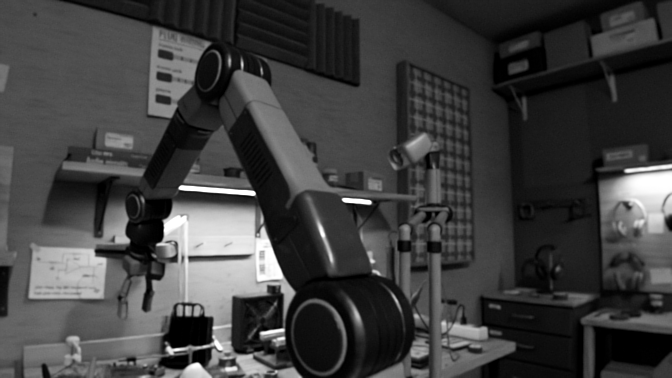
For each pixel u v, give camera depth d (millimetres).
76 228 1068
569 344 1876
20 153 993
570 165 2349
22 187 990
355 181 1553
